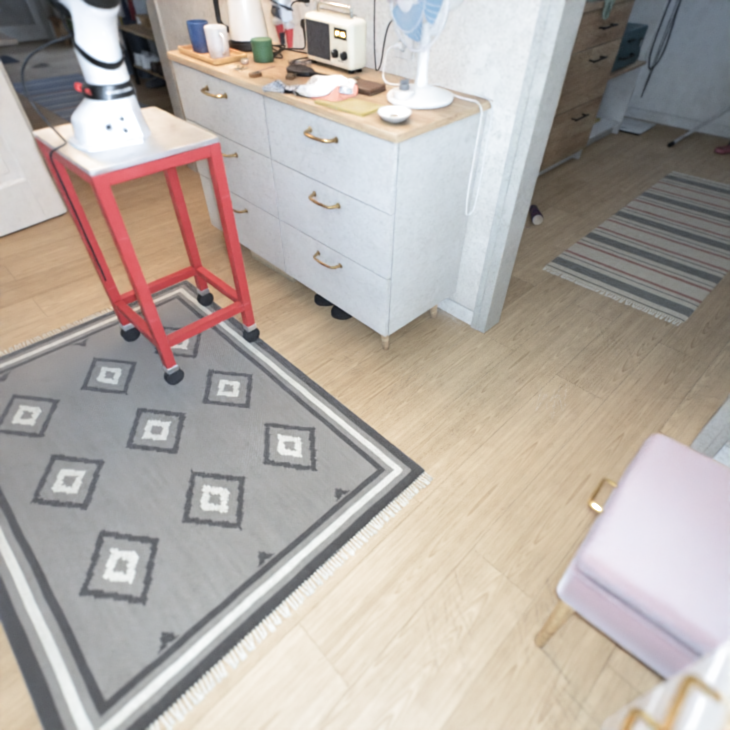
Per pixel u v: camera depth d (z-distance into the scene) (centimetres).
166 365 173.8
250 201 207.3
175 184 179.4
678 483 98.4
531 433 167.3
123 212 283.9
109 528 140.6
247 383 183.0
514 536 139.9
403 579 130.8
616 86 369.7
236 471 154.5
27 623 122.7
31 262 243.6
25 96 436.7
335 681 113.9
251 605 125.3
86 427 167.3
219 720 108.8
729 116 369.0
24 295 223.5
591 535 91.5
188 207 289.8
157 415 171.3
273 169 183.2
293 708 110.3
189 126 151.4
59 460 157.5
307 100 153.3
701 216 282.6
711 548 88.7
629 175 326.6
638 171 331.3
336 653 118.0
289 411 173.0
